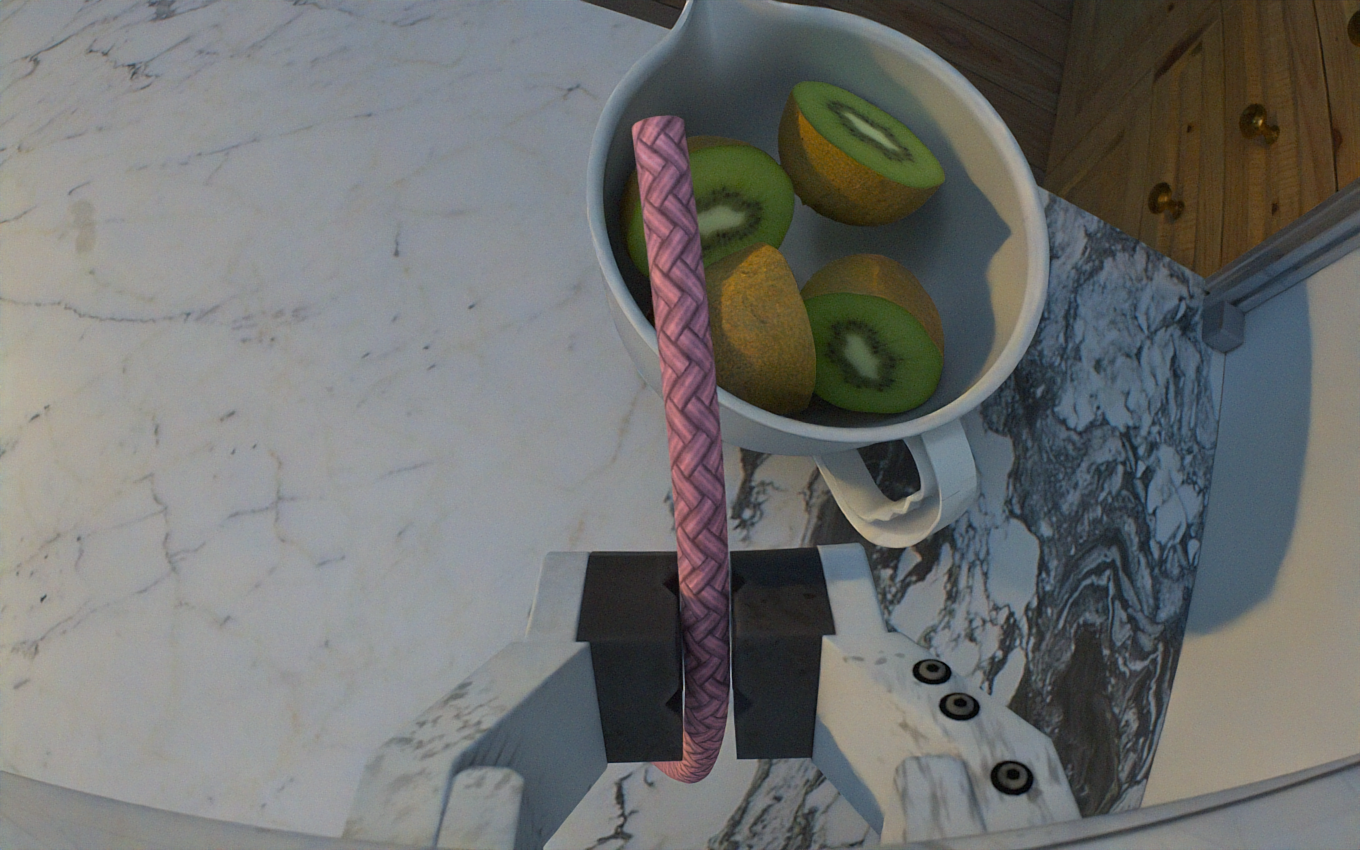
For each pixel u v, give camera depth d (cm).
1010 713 6.9
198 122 34.1
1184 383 39.7
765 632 8.1
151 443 30.6
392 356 33.3
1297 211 54.7
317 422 32.2
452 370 33.6
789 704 8.5
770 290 23.9
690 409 8.1
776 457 35.1
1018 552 35.9
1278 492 33.0
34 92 32.8
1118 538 37.0
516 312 34.6
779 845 31.5
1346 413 29.7
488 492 32.8
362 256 34.0
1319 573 28.6
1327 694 25.7
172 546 29.9
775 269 24.1
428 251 34.6
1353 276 31.2
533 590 32.2
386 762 6.4
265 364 32.3
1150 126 85.4
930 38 134.5
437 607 31.4
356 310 33.5
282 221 33.7
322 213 34.1
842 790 8.5
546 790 7.8
